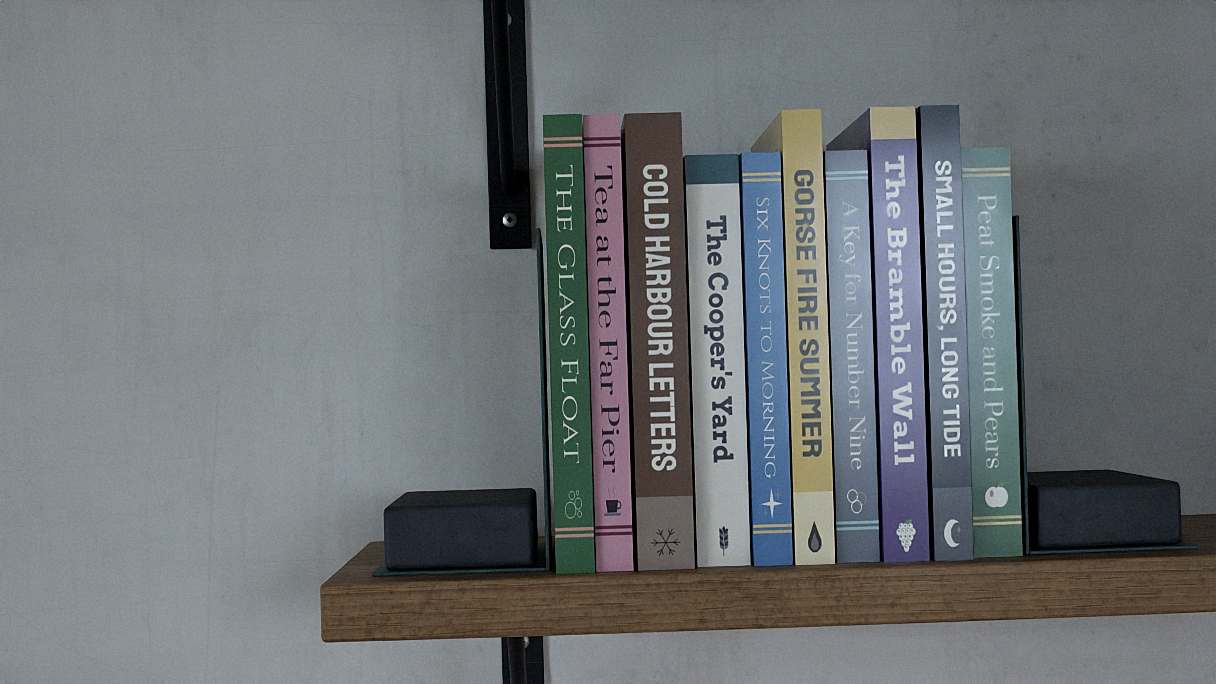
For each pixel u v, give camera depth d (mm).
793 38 938
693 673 933
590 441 755
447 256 933
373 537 930
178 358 929
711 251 767
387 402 931
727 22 937
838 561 764
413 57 933
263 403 929
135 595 927
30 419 927
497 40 859
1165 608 748
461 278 933
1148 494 776
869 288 766
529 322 933
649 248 759
